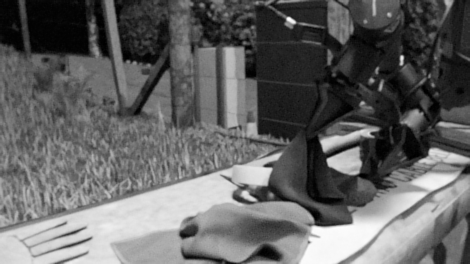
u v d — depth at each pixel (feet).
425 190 2.035
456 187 2.093
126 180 6.046
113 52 11.148
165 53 9.502
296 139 1.882
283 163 1.830
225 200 2.016
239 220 1.464
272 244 1.416
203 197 2.059
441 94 2.131
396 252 1.565
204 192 2.127
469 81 2.090
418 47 29.420
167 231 1.668
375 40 1.710
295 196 1.822
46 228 1.643
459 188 2.106
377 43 1.707
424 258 2.016
